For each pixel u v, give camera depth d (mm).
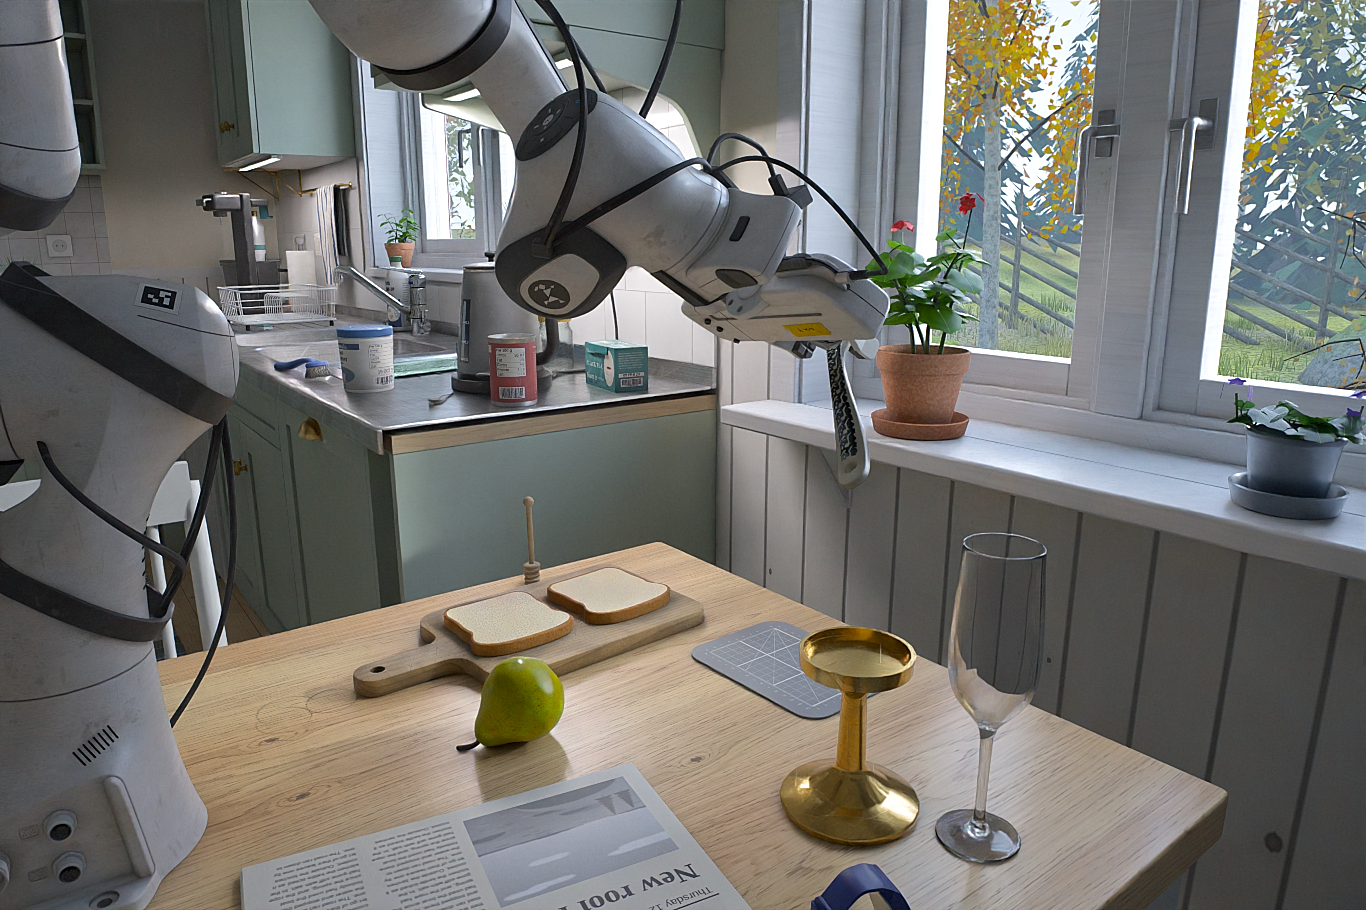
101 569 533
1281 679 924
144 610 577
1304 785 917
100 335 500
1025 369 1287
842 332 695
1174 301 1106
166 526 3354
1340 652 875
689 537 1640
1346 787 885
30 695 517
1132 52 1071
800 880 575
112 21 3447
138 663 568
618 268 665
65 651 523
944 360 1148
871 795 631
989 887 566
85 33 3165
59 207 479
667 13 1395
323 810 645
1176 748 1026
